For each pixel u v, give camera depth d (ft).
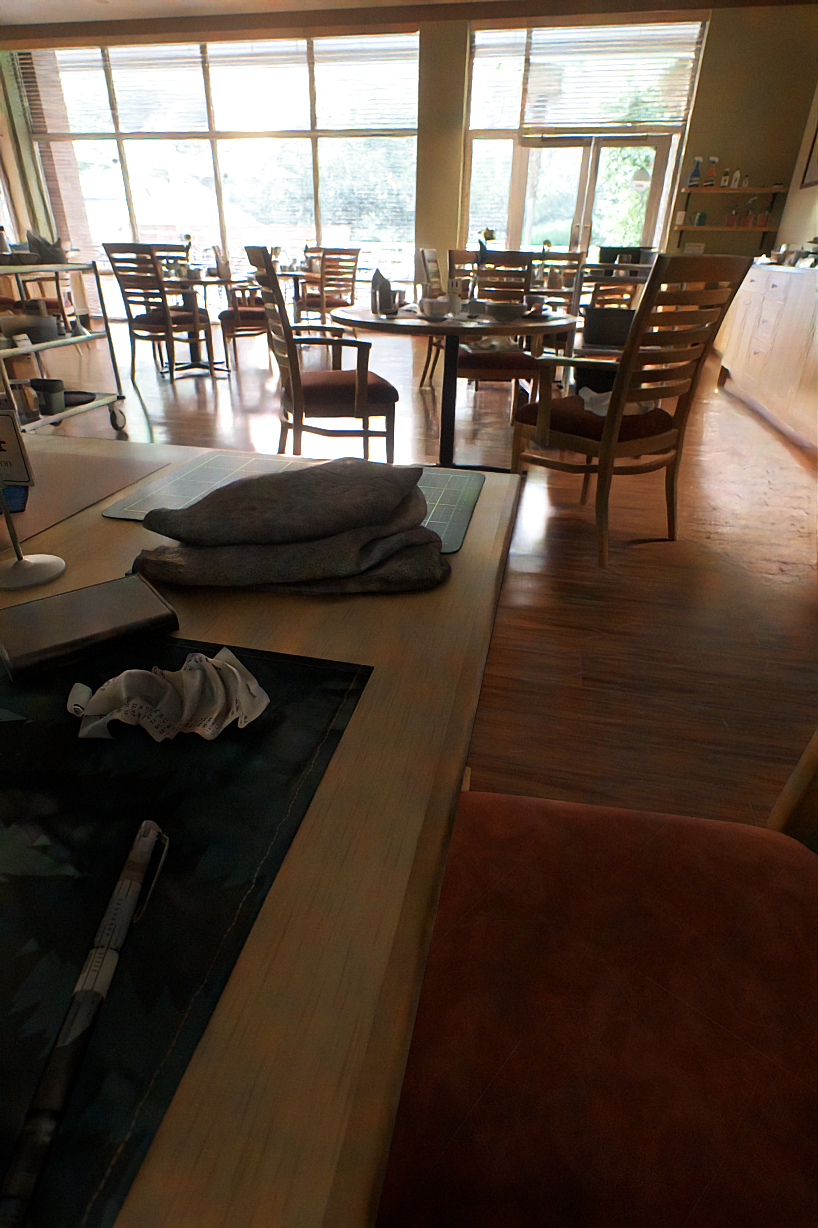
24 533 1.896
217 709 1.154
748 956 1.612
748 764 4.472
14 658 1.228
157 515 1.771
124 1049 0.689
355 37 22.431
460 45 21.363
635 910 1.720
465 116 22.688
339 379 8.567
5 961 0.771
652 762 4.472
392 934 0.814
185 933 0.807
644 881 1.797
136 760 1.073
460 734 1.156
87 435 11.762
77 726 1.148
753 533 8.206
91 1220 0.568
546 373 6.903
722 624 6.165
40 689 1.240
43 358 19.402
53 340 10.614
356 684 1.274
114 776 1.040
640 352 6.282
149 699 1.171
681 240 22.639
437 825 0.972
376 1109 0.650
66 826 0.950
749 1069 1.388
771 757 4.539
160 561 1.571
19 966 0.766
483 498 2.253
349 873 0.892
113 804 0.988
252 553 1.649
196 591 1.609
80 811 0.975
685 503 9.149
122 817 0.966
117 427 11.934
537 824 1.973
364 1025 0.718
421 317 7.696
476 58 24.601
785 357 13.578
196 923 0.819
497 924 1.673
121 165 26.011
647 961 1.599
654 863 1.851
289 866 0.900
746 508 9.015
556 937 1.645
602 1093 1.340
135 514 2.035
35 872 0.880
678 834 1.957
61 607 1.400
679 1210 1.185
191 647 1.380
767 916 1.709
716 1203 1.193
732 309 20.422
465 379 17.608
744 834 1.971
